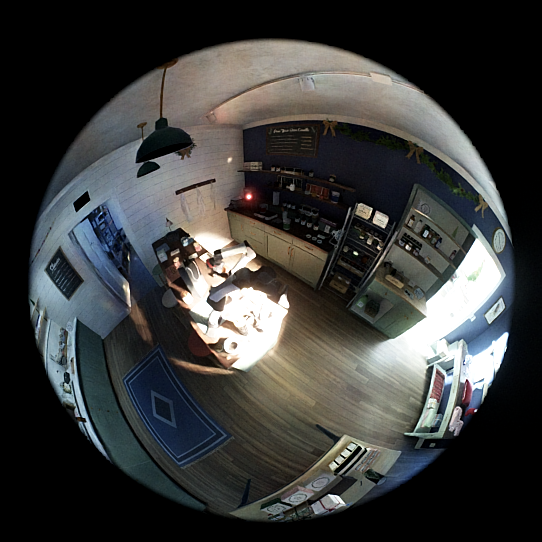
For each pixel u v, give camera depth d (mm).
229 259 2862
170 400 1064
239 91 376
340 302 2204
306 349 1708
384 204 1214
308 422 1043
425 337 1542
